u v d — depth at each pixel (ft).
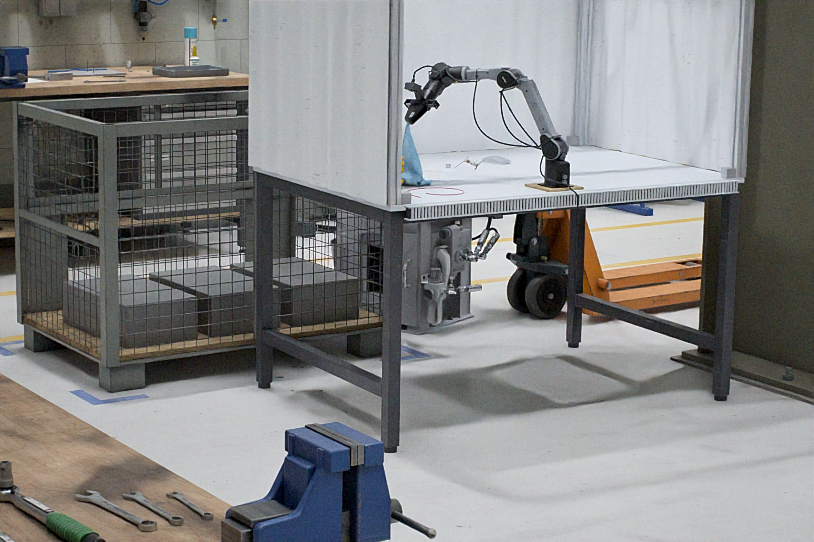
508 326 26.198
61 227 22.981
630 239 32.931
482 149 23.962
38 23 30.901
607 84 24.169
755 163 23.869
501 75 20.885
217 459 19.893
